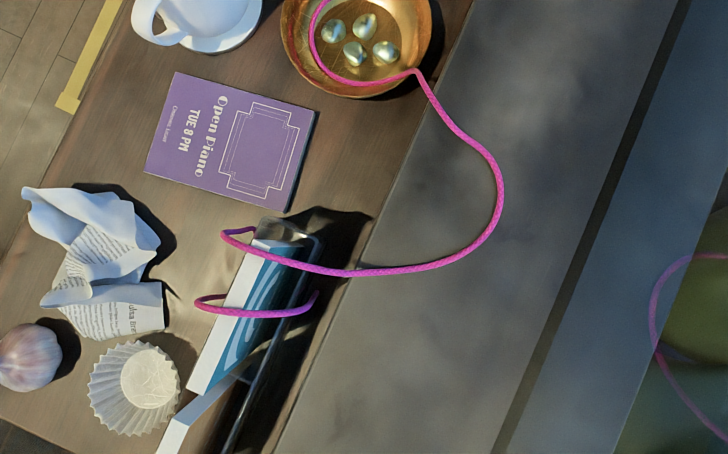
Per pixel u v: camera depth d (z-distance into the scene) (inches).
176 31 15.16
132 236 14.74
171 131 16.00
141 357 15.95
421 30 15.82
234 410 15.83
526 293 12.17
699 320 22.64
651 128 12.45
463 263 12.22
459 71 12.56
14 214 47.95
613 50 12.59
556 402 11.98
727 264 21.22
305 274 16.13
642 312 12.12
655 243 12.24
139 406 15.84
